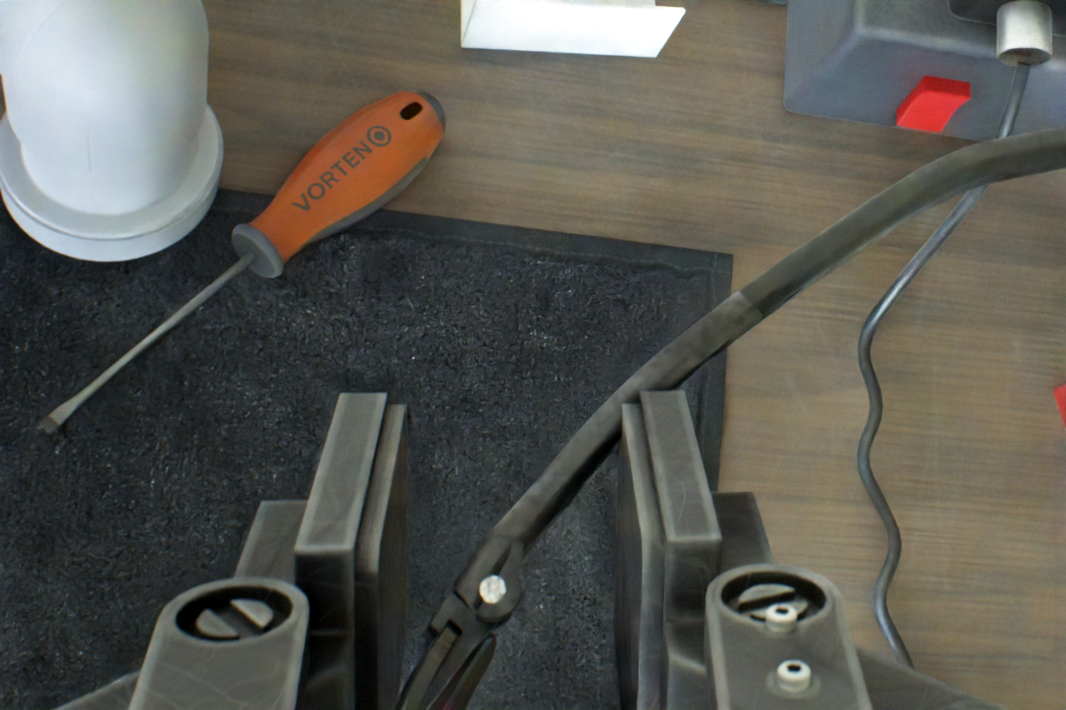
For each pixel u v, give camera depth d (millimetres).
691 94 544
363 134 478
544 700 466
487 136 518
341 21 515
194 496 455
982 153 216
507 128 521
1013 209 568
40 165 433
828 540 511
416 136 488
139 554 446
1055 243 569
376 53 515
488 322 495
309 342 477
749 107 549
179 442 458
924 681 141
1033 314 558
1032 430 544
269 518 164
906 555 518
